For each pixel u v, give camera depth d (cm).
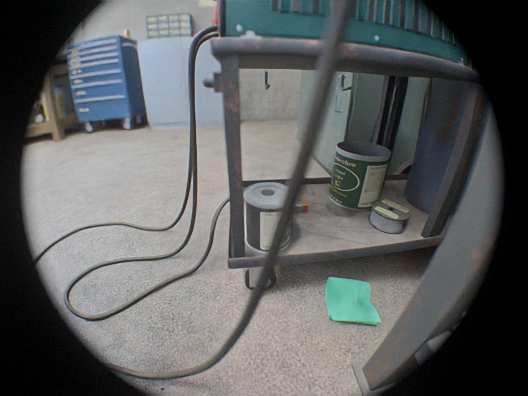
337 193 63.1
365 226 54.4
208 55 200.7
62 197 90.6
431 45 31.1
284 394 31.3
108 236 67.9
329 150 103.3
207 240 68.0
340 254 43.8
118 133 212.9
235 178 35.3
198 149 157.7
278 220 16.0
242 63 40.2
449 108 47.3
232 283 53.3
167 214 80.9
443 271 19.5
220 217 79.5
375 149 64.7
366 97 81.4
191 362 36.0
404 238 49.7
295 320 44.4
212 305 47.5
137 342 38.3
